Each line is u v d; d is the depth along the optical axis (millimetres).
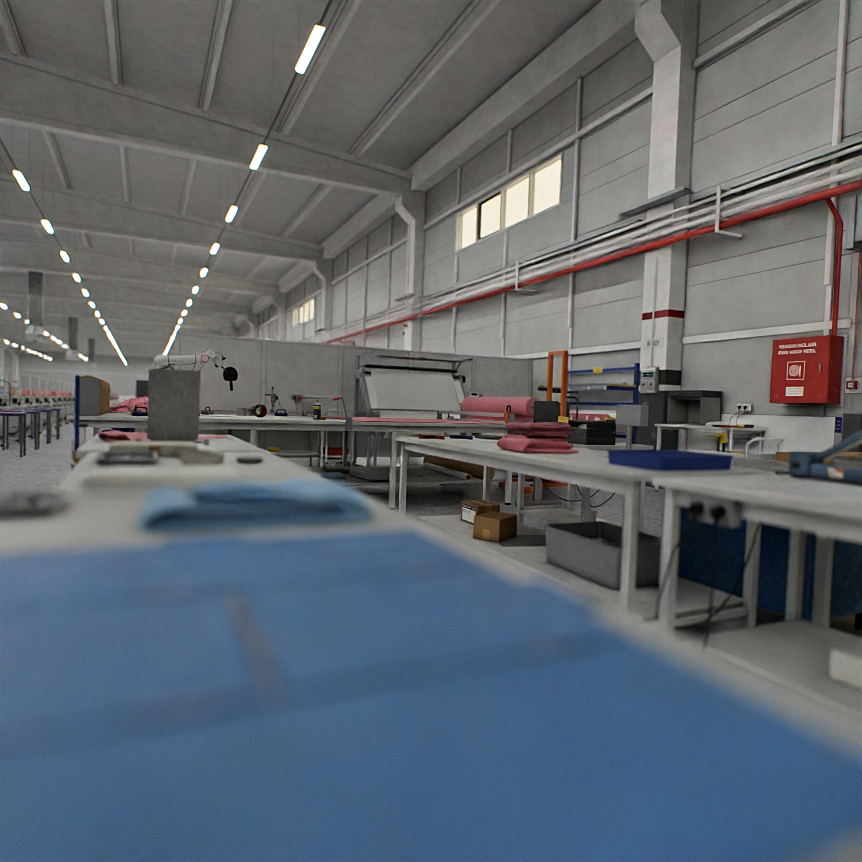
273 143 14907
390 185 16228
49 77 12909
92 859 293
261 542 960
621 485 2403
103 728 415
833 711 480
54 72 12884
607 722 439
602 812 340
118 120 13486
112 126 13443
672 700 476
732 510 1910
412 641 578
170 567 802
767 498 1797
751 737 425
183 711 431
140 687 468
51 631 572
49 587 702
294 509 1120
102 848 300
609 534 3352
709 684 507
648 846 315
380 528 1130
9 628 576
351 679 494
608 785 365
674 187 8338
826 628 2380
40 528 1034
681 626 2299
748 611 2665
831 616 2868
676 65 8327
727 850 314
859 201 6043
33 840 304
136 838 308
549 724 434
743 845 318
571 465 2623
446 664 529
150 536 1002
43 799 335
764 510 1849
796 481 2234
